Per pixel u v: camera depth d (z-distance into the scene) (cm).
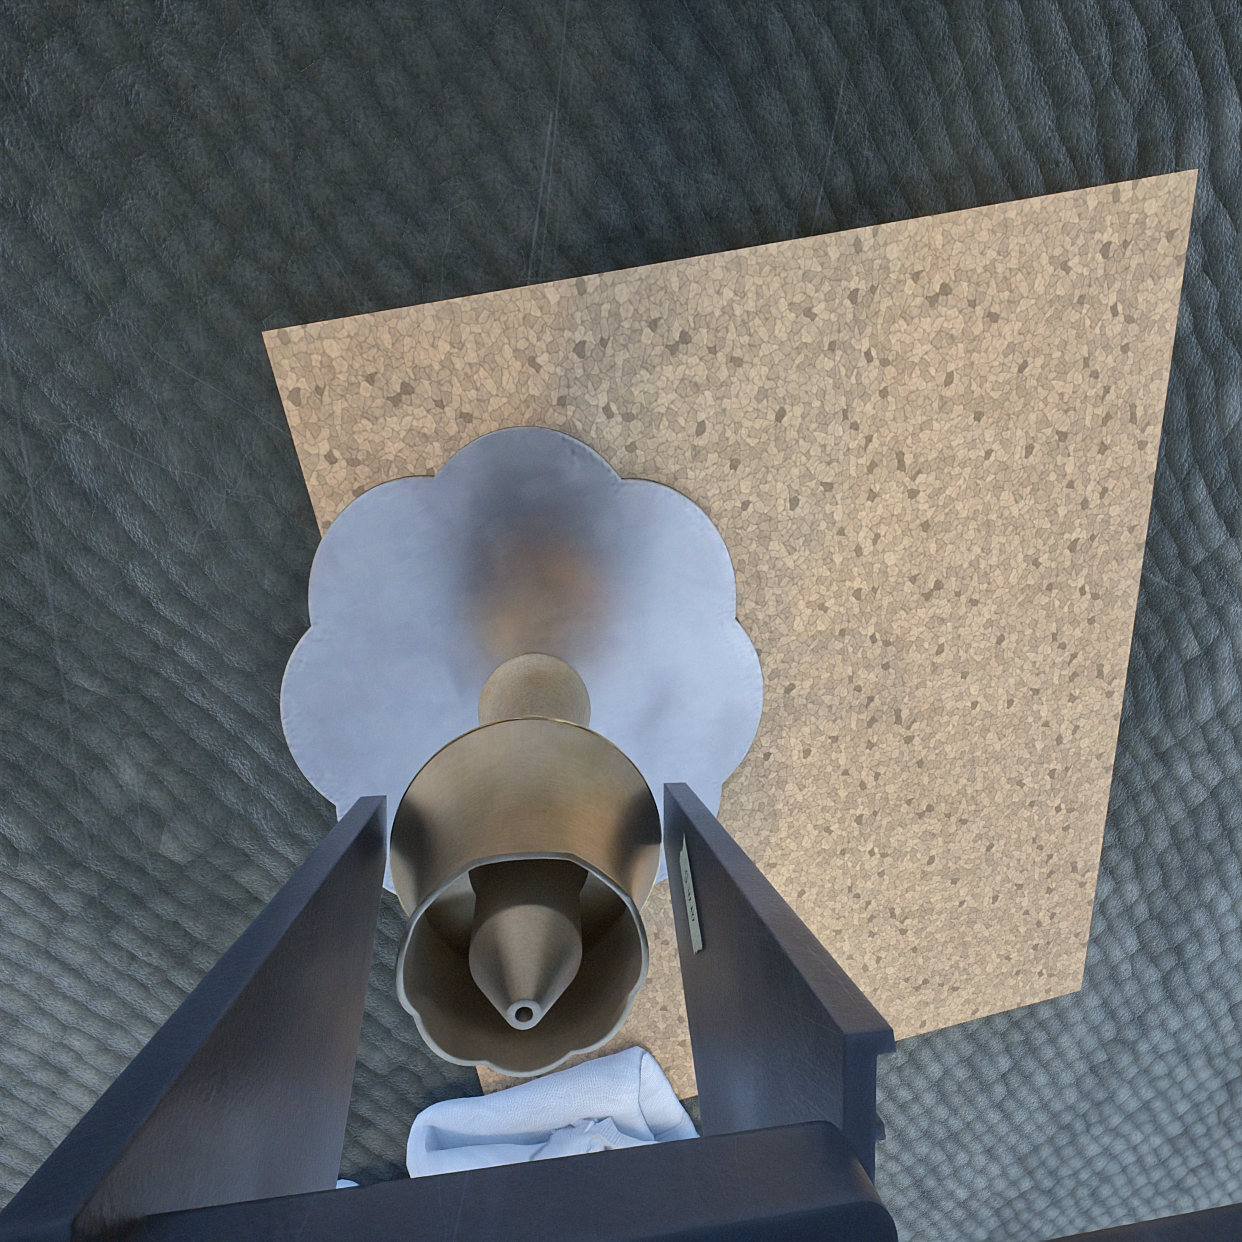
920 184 14.6
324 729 15.9
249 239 13.2
